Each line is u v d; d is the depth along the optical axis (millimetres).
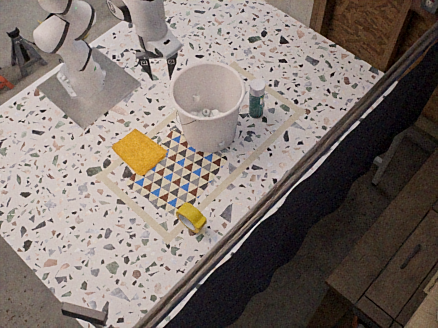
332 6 2675
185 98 1917
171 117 2028
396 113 1569
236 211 1806
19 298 2409
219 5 2361
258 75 2134
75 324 2340
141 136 1965
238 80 1799
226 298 1320
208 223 1783
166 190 1853
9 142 1981
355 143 1373
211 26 2291
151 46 1315
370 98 1282
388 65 2606
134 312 1626
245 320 2334
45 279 1689
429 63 1472
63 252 1738
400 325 1468
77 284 1678
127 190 1859
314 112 2027
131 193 1852
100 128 2008
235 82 1831
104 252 1735
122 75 2130
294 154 1926
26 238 1768
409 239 1593
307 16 2745
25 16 3414
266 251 1319
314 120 2007
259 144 1953
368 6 2513
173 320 1019
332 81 2109
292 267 2461
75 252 1737
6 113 2056
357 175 1824
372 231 1608
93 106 2047
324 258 2482
